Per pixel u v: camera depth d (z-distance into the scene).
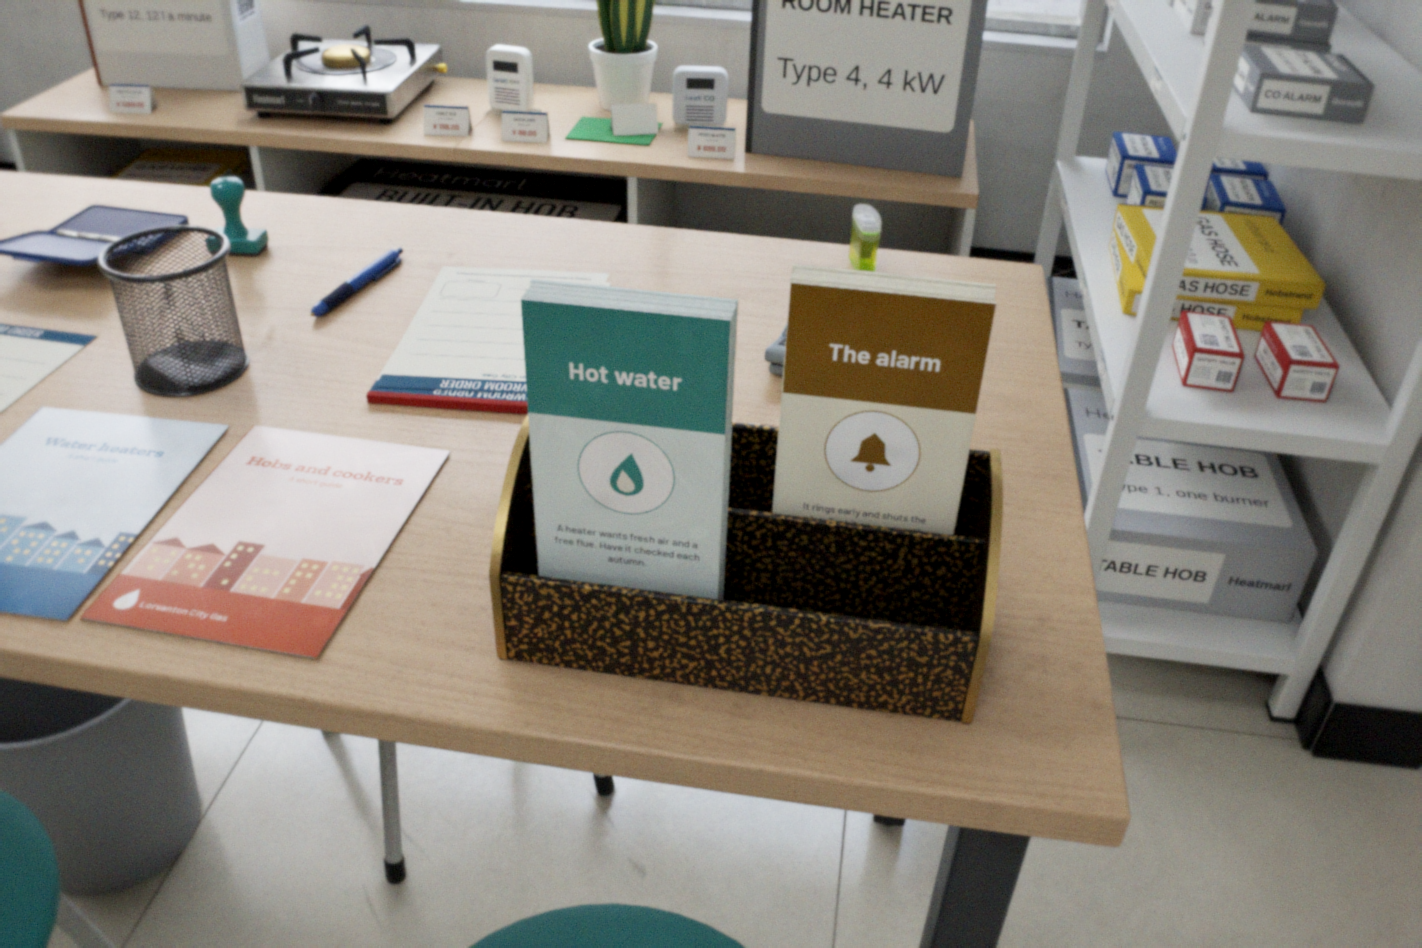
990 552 0.595
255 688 0.629
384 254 1.051
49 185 1.199
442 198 2.565
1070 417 1.843
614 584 0.632
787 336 0.582
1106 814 0.579
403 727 0.624
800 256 1.105
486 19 2.619
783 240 1.133
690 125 2.236
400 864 1.382
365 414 0.855
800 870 1.433
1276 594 1.627
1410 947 1.359
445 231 1.126
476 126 2.359
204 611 0.673
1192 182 1.250
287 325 0.963
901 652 0.604
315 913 1.357
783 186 2.197
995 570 0.592
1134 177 1.932
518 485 0.635
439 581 0.707
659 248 1.109
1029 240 2.712
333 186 2.606
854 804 0.601
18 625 0.660
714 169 2.201
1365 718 1.550
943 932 0.707
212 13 2.419
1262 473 1.733
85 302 0.986
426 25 2.647
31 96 2.899
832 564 0.640
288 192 2.481
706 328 0.536
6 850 0.884
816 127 2.220
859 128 2.202
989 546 0.597
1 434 0.819
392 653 0.655
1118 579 1.654
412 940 1.334
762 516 0.629
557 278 1.029
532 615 0.631
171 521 0.740
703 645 0.623
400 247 1.071
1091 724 0.628
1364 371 1.536
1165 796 1.543
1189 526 1.618
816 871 1.433
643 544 0.613
